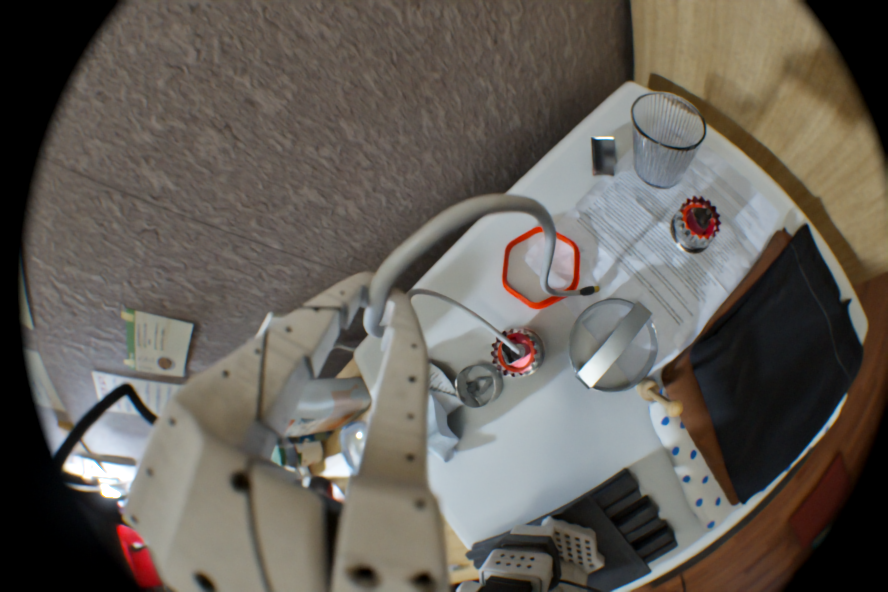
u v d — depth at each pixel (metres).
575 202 0.301
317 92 0.181
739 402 0.140
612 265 0.267
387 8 0.150
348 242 0.335
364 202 0.306
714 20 0.123
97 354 0.124
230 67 0.114
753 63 0.121
